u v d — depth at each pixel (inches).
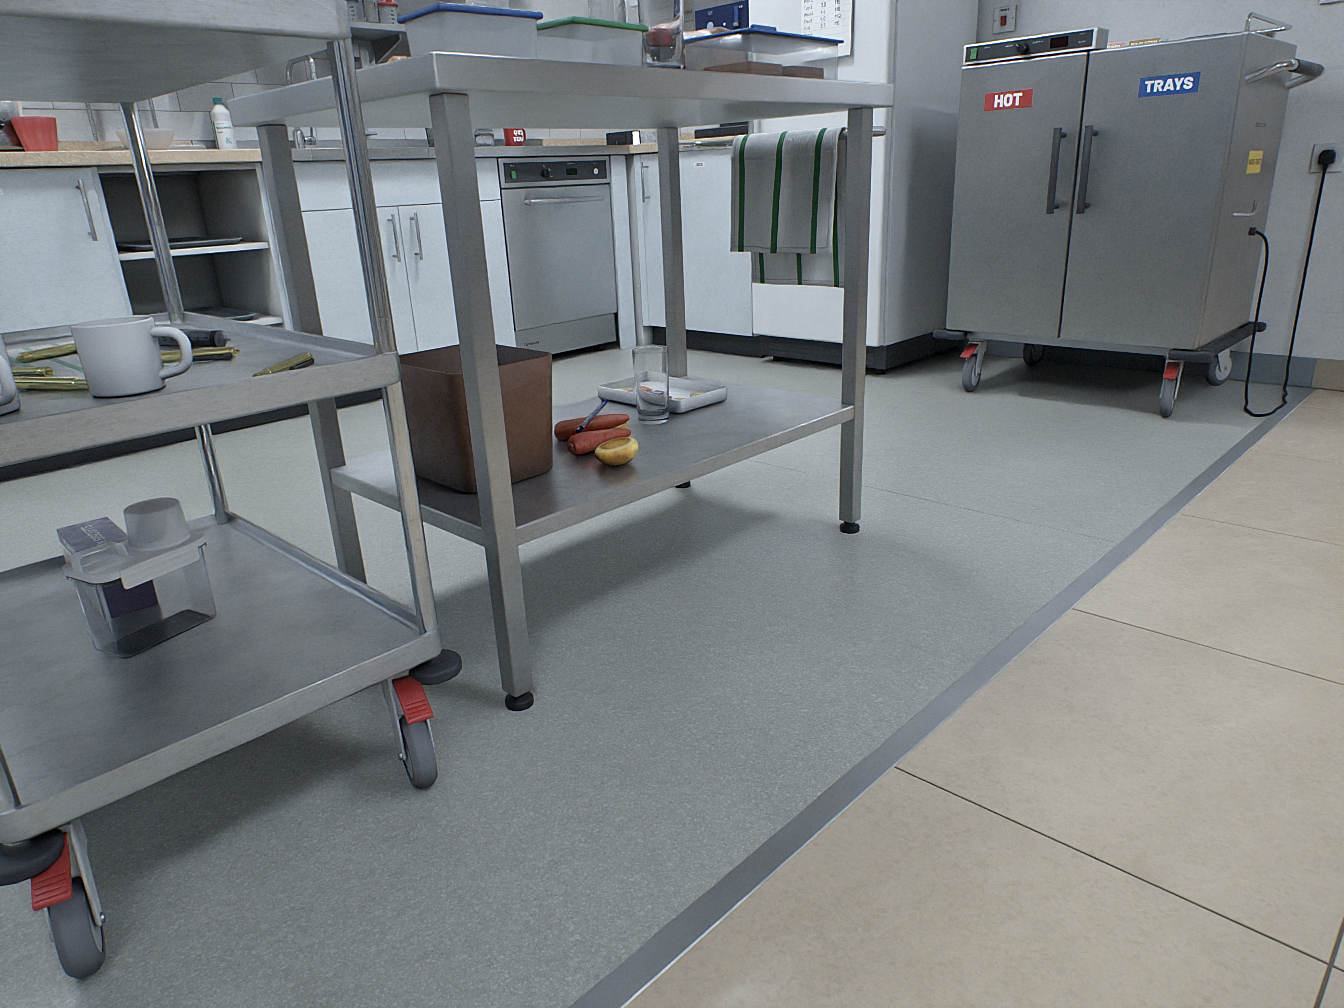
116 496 96.74
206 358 44.69
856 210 68.51
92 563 45.05
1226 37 91.54
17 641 47.95
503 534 49.99
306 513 88.80
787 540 76.73
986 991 34.07
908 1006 33.61
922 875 39.79
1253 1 110.73
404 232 131.06
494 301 144.64
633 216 162.21
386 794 46.83
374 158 124.36
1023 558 71.08
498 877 40.84
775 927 37.42
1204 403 112.57
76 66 39.62
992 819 42.98
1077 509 80.49
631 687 55.63
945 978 34.70
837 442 103.69
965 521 78.99
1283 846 40.46
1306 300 115.31
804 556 73.38
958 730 49.87
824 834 42.53
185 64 40.55
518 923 38.24
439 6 43.09
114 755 37.62
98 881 41.75
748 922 37.73
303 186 119.41
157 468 106.22
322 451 62.78
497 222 141.99
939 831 42.37
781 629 61.82
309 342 47.04
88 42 33.95
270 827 44.79
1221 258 101.45
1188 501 80.90
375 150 124.22
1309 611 60.86
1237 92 93.45
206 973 36.51
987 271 115.48
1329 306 113.82
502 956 36.64
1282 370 118.96
